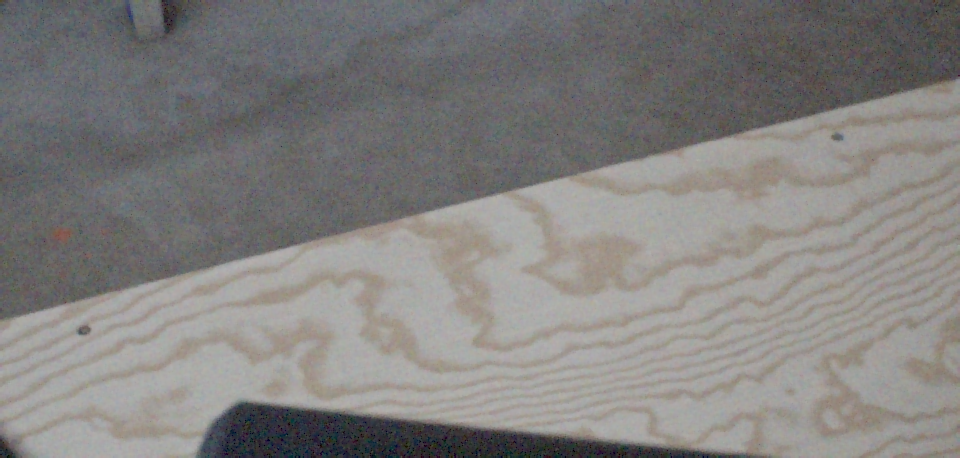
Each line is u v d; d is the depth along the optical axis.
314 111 2.643
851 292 0.937
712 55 2.714
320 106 2.651
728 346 0.911
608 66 2.701
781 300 0.935
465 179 2.516
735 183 1.005
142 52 2.769
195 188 2.522
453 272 0.959
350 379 0.903
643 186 1.006
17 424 0.886
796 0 2.817
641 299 0.939
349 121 2.622
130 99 2.681
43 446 0.875
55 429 0.883
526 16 2.804
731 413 0.877
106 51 2.775
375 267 0.964
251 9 2.845
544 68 2.702
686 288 0.944
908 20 2.770
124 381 0.906
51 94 2.698
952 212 0.981
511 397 0.890
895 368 0.895
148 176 2.545
